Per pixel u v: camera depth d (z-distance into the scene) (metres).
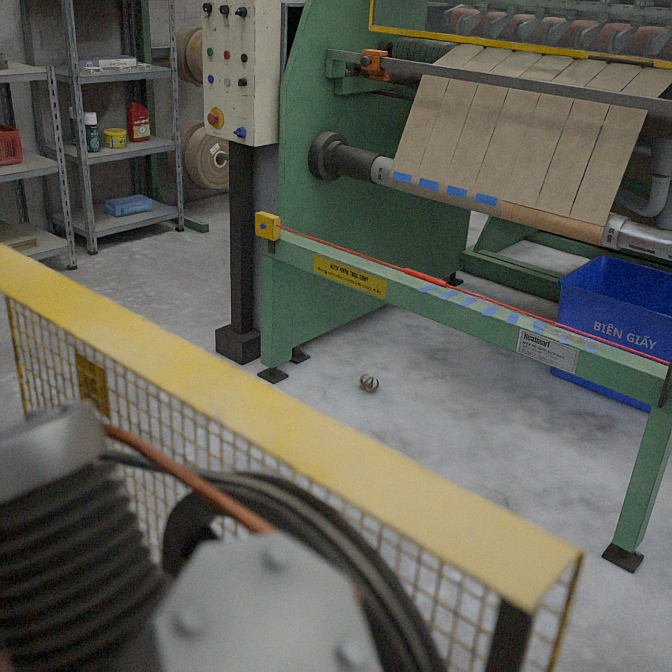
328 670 0.373
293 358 2.904
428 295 2.130
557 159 2.081
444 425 2.558
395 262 3.239
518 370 2.941
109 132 3.745
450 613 1.813
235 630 0.366
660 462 1.816
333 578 0.407
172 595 0.363
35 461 0.471
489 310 2.039
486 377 2.876
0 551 0.469
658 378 1.751
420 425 2.550
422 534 0.483
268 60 2.350
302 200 2.631
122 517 0.552
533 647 1.735
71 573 0.491
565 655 1.720
